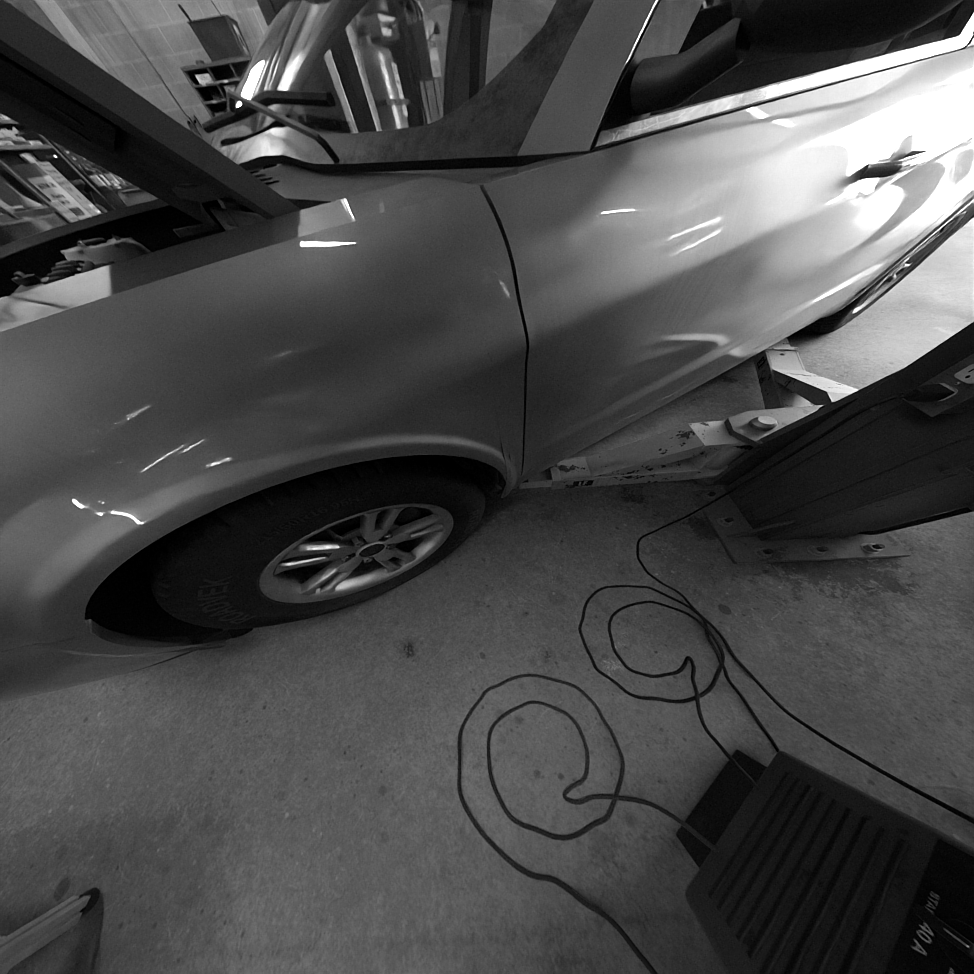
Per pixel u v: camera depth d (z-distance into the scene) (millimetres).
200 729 736
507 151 326
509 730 676
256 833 612
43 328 204
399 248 264
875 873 339
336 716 725
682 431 876
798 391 1043
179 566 379
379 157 371
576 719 676
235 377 256
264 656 831
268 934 530
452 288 298
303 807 629
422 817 602
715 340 755
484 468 803
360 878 560
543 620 818
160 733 740
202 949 526
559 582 881
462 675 754
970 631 707
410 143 356
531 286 339
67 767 714
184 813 642
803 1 204
